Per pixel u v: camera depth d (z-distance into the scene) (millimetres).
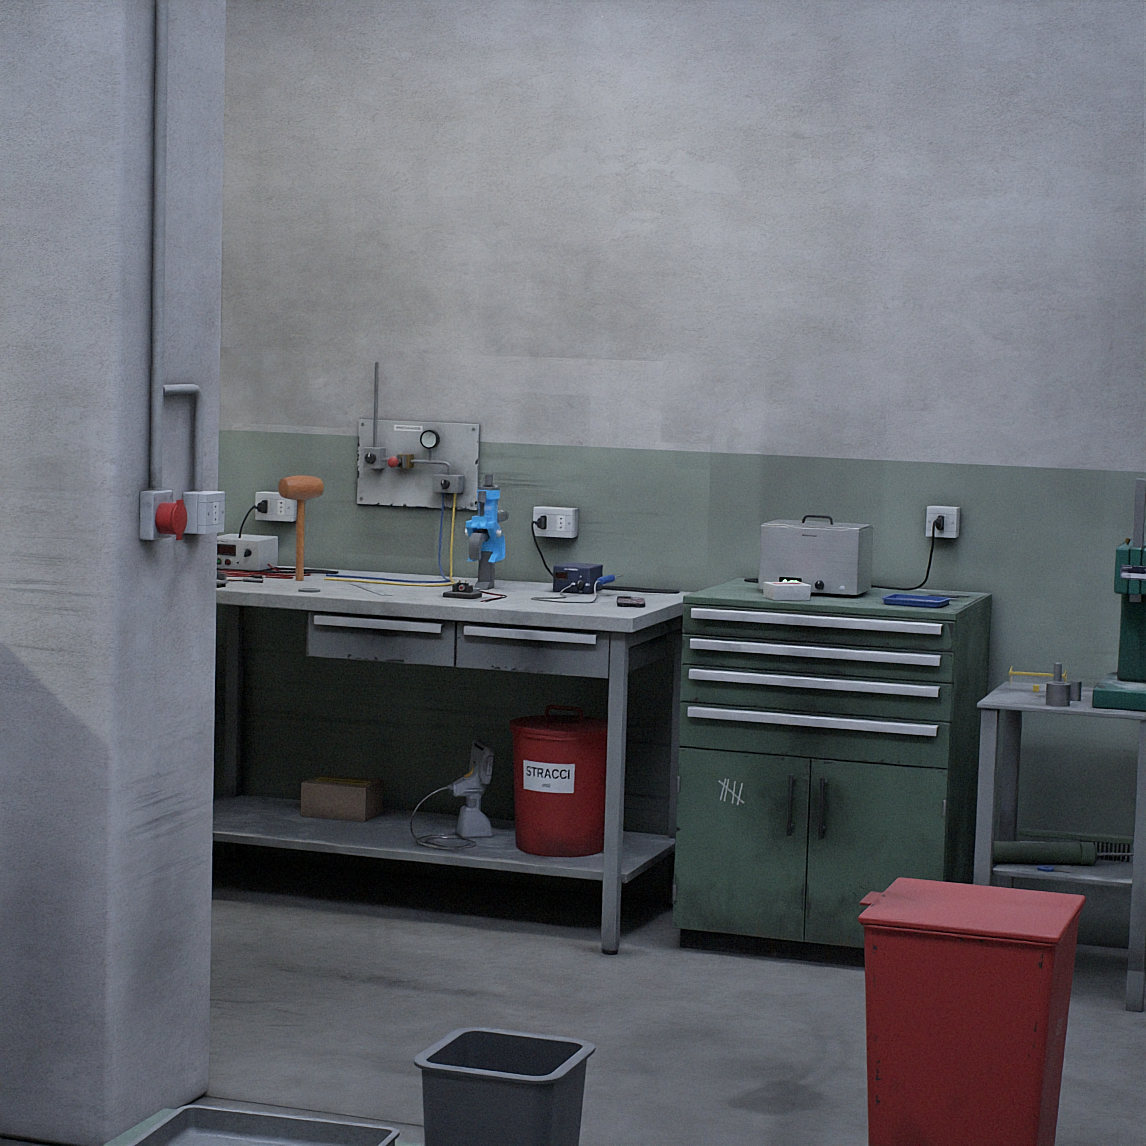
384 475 7557
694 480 7264
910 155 6990
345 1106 5396
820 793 6599
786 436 7167
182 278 5115
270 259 7630
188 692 5247
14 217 4935
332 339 7587
